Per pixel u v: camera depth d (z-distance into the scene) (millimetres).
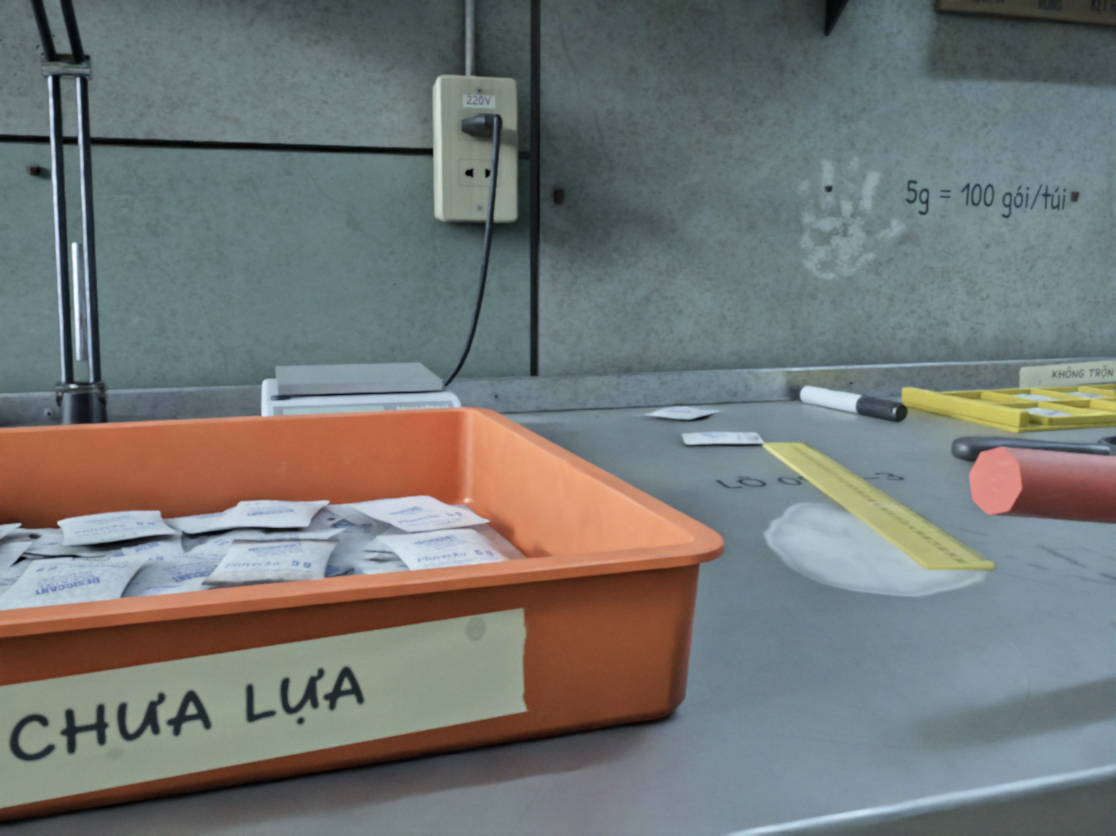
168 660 275
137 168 839
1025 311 1119
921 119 1043
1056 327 1135
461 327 939
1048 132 1090
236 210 866
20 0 795
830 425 892
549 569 298
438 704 301
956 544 526
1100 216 1128
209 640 277
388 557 470
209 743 280
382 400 691
